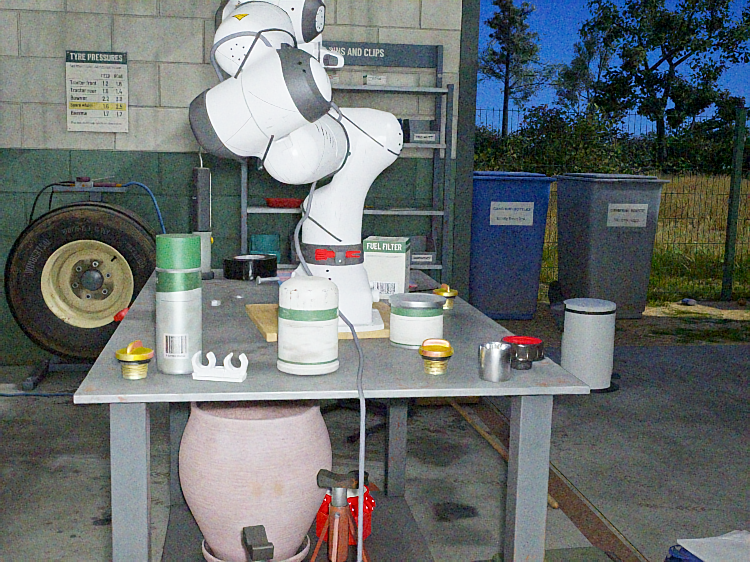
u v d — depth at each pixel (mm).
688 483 3251
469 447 3586
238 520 1931
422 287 2189
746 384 4686
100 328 4303
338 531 1793
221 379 1275
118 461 1252
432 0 4753
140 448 1254
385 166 1634
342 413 4001
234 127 1306
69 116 4555
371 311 1601
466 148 4900
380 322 1607
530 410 1336
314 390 1242
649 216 6338
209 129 1313
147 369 1334
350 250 1637
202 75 4631
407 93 4708
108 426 3738
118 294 4431
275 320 1647
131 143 4627
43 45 4492
